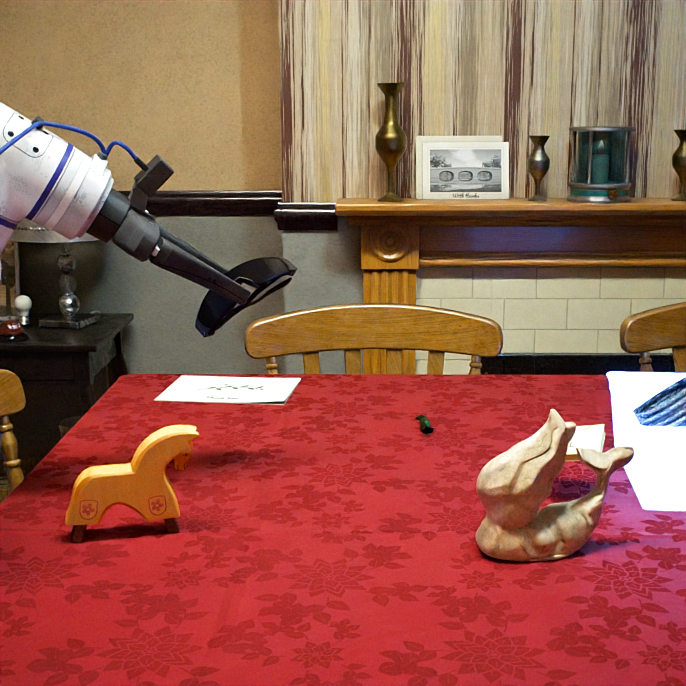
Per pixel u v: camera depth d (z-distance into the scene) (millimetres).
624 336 1956
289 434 1513
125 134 2821
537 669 878
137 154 2832
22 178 1146
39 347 2503
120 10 2750
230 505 1244
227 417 1597
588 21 2367
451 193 2417
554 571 1063
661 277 2479
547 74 2395
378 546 1126
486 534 1093
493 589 1024
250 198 2833
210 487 1303
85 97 2802
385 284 2464
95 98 2801
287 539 1145
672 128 2414
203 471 1360
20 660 896
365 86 2411
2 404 1567
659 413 1246
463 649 911
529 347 2525
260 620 964
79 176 1171
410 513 1217
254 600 1004
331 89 2414
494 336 1931
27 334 2622
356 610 983
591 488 1294
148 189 1213
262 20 2746
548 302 2499
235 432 1523
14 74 2793
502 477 1072
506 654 903
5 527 1181
